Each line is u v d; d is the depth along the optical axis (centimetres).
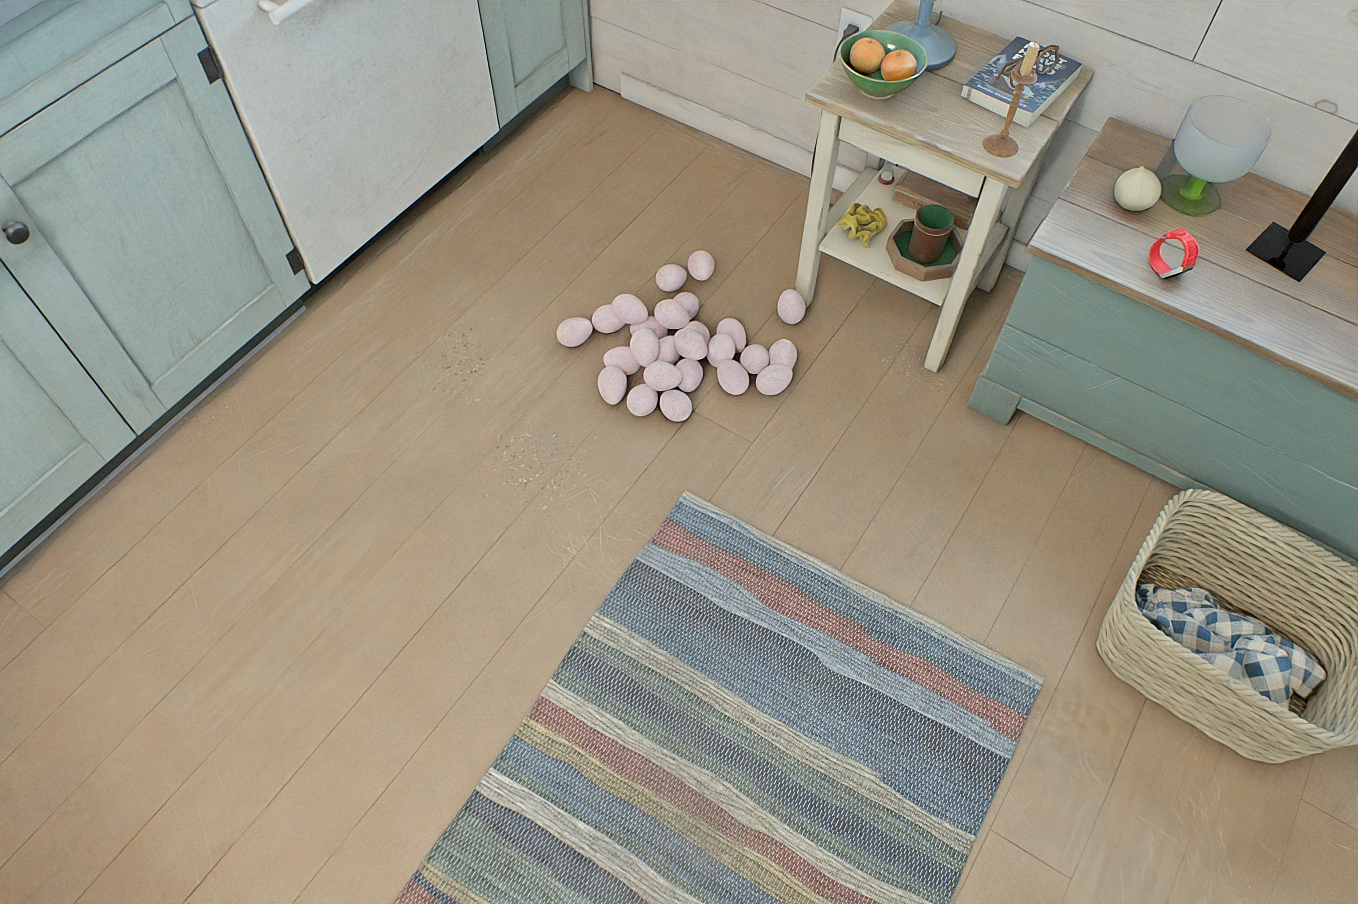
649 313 211.3
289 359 203.4
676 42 230.1
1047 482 188.2
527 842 150.0
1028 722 161.8
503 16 210.7
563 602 173.3
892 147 168.8
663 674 165.4
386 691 163.8
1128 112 179.5
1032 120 162.4
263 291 190.3
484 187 233.3
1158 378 165.6
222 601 172.6
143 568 176.0
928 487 187.4
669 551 178.4
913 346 206.9
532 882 146.7
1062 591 175.3
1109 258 157.6
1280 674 155.6
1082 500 186.1
